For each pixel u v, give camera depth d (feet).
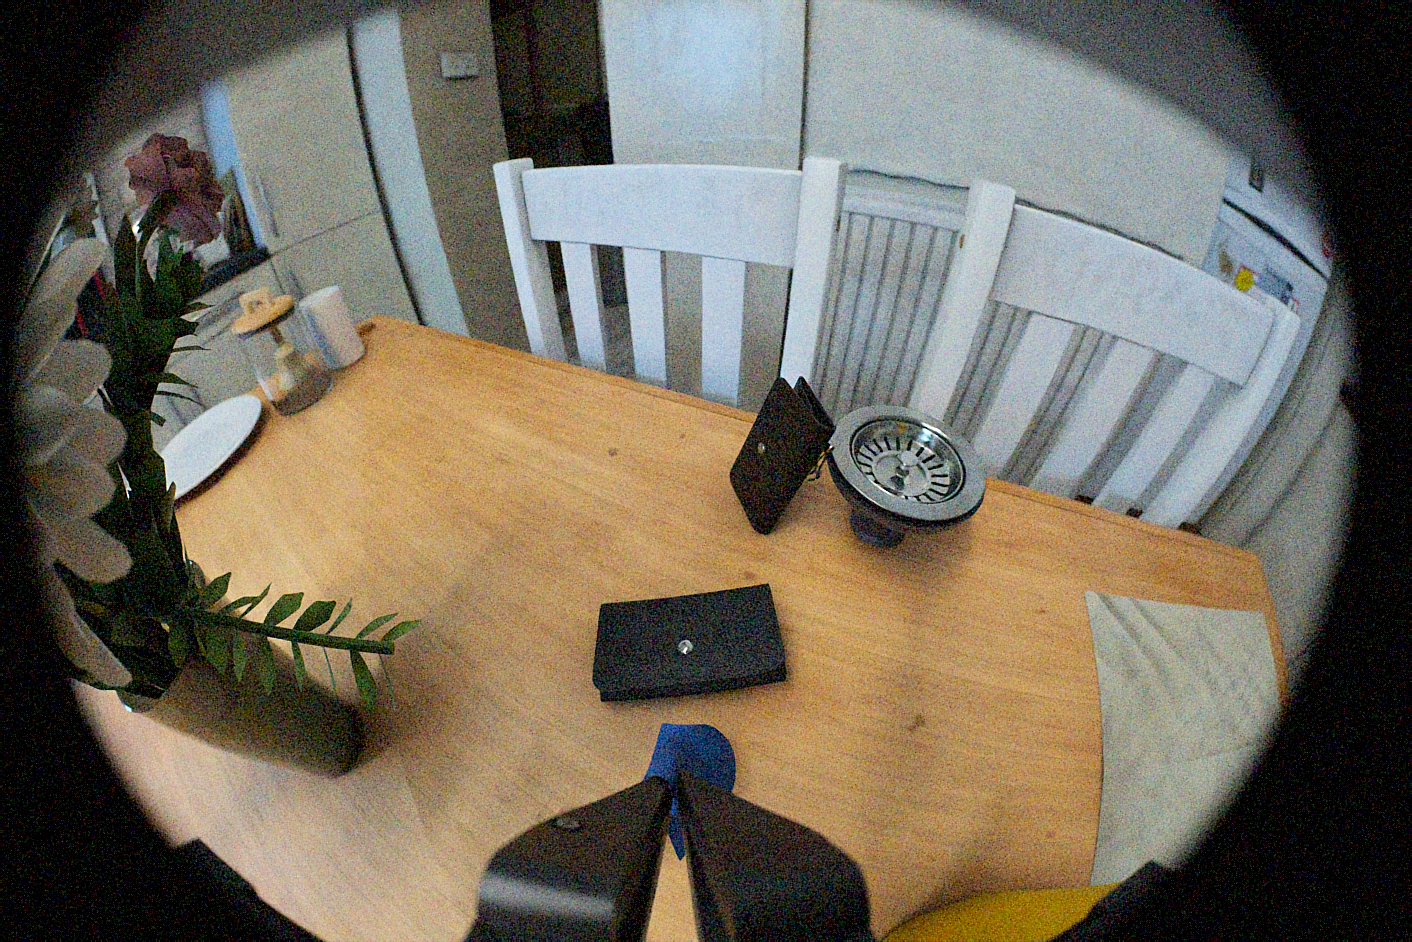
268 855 0.285
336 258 3.998
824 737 0.633
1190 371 0.784
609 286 8.144
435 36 3.232
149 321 0.226
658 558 0.980
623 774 0.595
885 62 1.865
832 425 0.836
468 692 0.700
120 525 0.215
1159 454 0.959
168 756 0.320
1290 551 1.158
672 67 2.314
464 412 1.473
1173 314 0.748
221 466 1.204
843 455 0.877
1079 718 0.536
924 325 2.418
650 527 1.056
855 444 0.933
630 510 1.102
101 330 1.651
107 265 1.741
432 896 0.358
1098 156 1.554
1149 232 1.584
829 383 2.972
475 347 1.892
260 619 0.739
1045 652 0.679
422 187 3.996
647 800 0.229
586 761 0.612
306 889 0.265
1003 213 0.859
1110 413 1.005
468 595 0.886
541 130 6.174
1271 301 0.515
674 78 2.356
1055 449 1.189
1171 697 0.465
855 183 2.402
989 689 0.648
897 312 2.457
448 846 0.447
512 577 0.932
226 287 2.832
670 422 1.398
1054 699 0.589
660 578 0.936
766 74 2.136
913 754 0.579
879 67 1.897
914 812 0.491
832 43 1.921
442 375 1.697
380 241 4.490
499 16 4.505
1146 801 0.308
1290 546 1.175
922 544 0.965
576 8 5.702
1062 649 0.673
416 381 1.667
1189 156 1.173
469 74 3.777
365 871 0.356
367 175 4.011
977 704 0.630
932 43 1.678
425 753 0.584
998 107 1.719
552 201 1.463
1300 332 1.063
